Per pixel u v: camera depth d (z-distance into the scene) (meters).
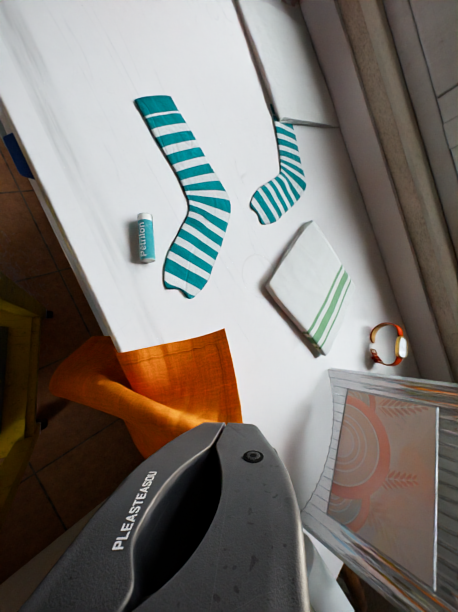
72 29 0.229
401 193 0.499
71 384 0.254
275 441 0.301
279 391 0.317
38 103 0.204
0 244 0.828
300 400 0.337
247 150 0.345
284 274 0.332
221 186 0.302
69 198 0.208
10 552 0.744
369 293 0.497
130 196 0.239
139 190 0.245
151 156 0.258
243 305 0.302
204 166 0.291
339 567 0.336
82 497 0.862
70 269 0.936
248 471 0.082
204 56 0.322
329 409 0.371
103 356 0.312
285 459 0.307
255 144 0.356
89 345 0.363
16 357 0.652
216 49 0.337
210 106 0.316
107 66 0.243
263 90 0.385
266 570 0.053
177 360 0.225
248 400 0.286
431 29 0.378
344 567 0.363
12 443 0.625
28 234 0.876
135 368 0.216
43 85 0.208
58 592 0.052
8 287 0.381
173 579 0.052
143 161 0.252
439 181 0.449
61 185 0.206
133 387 0.221
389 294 0.551
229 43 0.354
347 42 0.460
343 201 0.487
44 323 0.868
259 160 0.357
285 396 0.322
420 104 0.430
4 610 0.603
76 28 0.231
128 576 0.054
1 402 0.610
